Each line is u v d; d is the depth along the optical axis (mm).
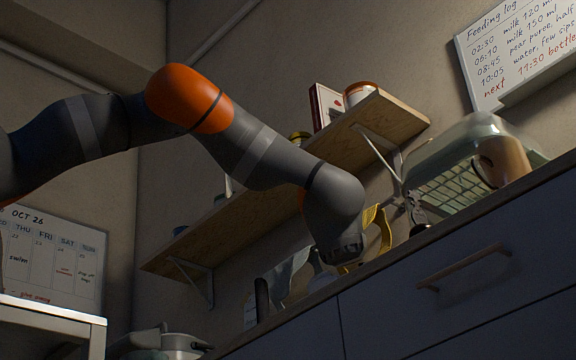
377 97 1847
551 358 977
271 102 2561
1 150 1458
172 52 3287
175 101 1507
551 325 992
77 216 2820
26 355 1368
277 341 1382
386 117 1913
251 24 2849
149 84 1542
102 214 2905
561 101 1682
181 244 2332
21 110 2886
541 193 1071
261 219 2255
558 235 1029
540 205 1065
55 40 3020
